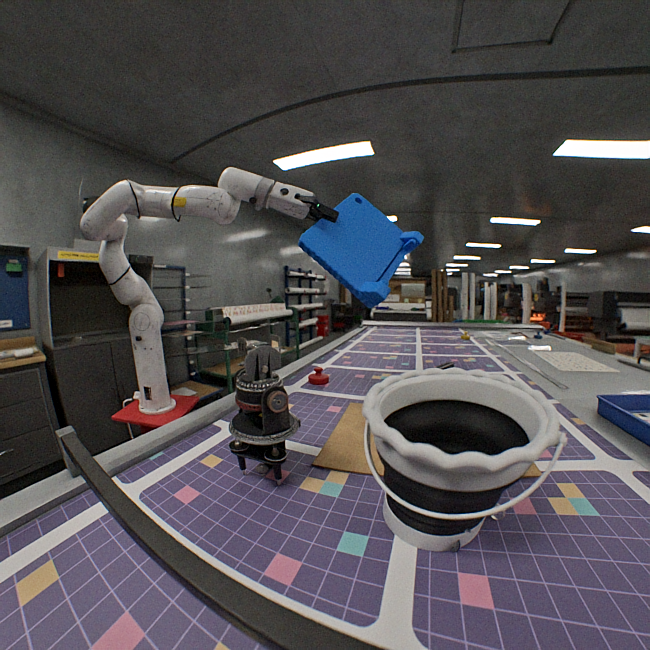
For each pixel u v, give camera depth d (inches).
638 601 3.13
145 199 18.96
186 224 109.07
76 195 55.49
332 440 18.75
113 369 55.76
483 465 5.17
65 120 44.84
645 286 142.26
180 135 71.61
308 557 7.78
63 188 50.79
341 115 70.47
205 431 19.19
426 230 230.67
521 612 4.09
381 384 11.93
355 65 46.10
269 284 185.59
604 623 3.04
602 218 109.39
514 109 50.17
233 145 86.65
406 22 31.54
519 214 142.54
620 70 27.00
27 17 19.03
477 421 11.55
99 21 24.18
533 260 317.48
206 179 115.33
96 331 63.14
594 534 5.62
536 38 27.68
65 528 6.40
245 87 53.24
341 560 7.58
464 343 55.22
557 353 36.74
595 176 69.51
